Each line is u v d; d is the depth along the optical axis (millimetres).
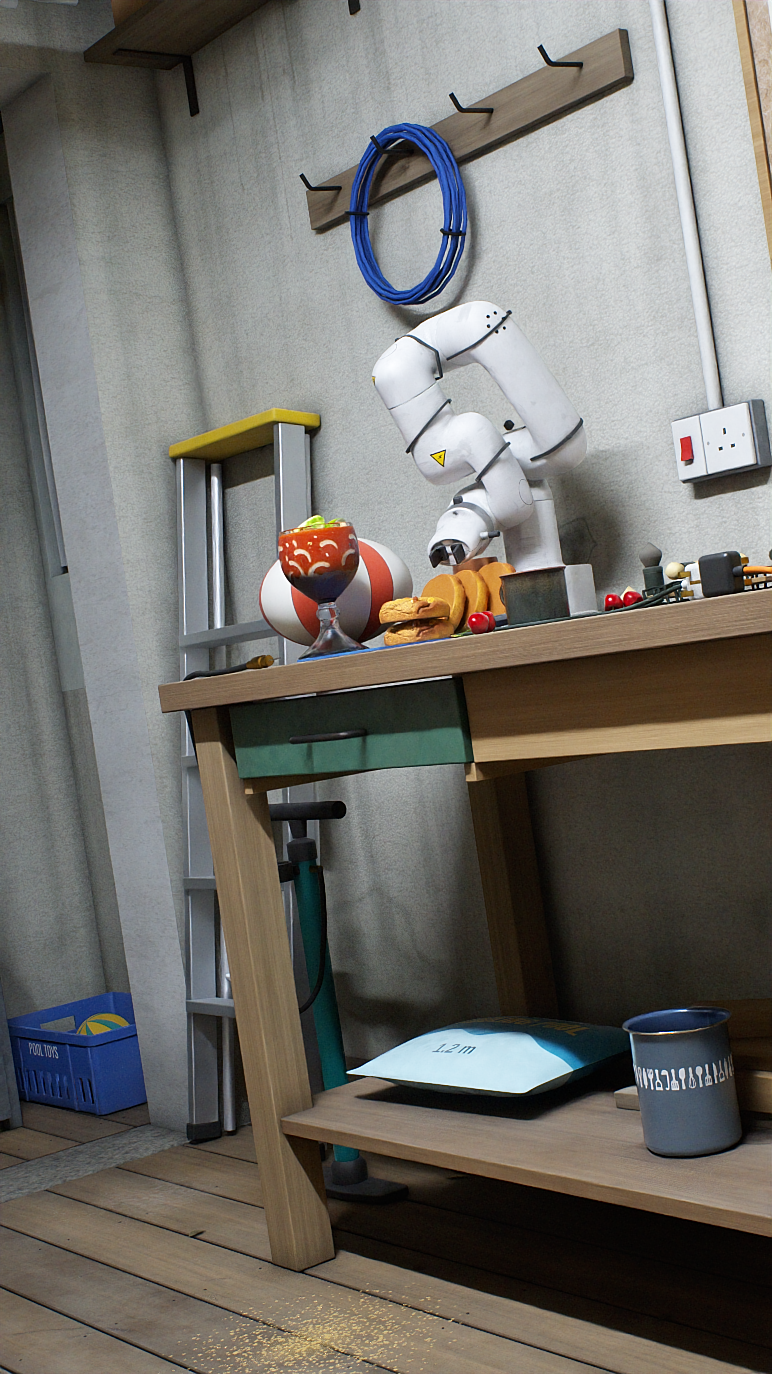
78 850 4358
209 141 3401
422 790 3131
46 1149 3489
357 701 2279
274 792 3500
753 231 2413
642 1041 2089
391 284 3028
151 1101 3573
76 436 3480
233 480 3479
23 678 4305
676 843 2666
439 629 2316
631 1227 2534
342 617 2492
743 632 1713
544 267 2735
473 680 2110
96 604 3499
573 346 2707
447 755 2150
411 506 3059
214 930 3410
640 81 2537
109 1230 2889
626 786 2734
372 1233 2677
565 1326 2204
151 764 3407
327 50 3086
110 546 3428
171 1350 2316
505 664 1989
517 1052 2412
